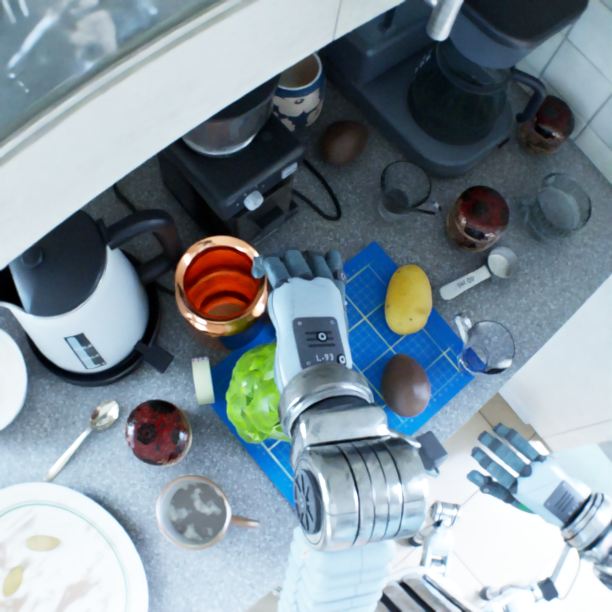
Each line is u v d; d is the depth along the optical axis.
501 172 0.954
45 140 0.244
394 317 0.831
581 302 0.909
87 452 0.792
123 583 0.737
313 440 0.419
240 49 0.292
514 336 0.885
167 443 0.720
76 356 0.728
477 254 0.913
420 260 0.903
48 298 0.617
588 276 0.922
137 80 0.257
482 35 0.684
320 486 0.382
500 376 0.868
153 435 0.720
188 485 0.787
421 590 1.248
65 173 0.274
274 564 0.776
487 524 1.699
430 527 1.508
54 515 0.755
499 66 0.746
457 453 1.747
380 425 0.436
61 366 0.779
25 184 0.258
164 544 0.770
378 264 0.892
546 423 1.698
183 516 0.776
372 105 0.917
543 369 1.538
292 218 0.902
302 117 0.893
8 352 0.793
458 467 1.737
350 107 0.960
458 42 0.740
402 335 0.868
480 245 0.858
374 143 0.946
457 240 0.874
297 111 0.874
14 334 0.823
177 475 0.796
